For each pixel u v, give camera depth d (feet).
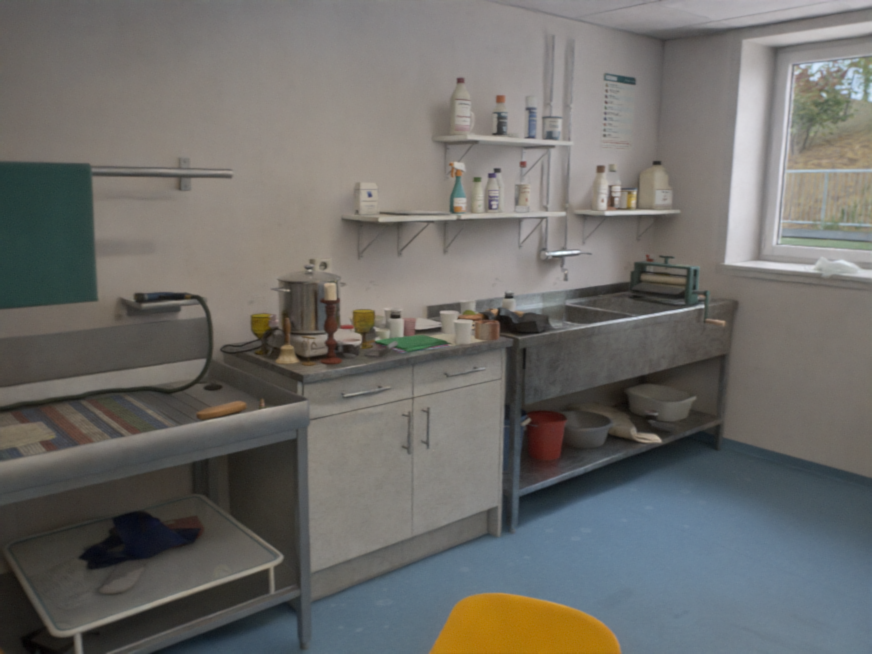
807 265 14.323
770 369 14.101
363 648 8.362
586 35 13.543
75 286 7.630
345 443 9.019
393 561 10.066
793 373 13.780
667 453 14.616
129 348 9.068
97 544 8.224
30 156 8.145
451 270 12.262
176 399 8.674
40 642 7.130
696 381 15.307
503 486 11.229
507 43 12.349
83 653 6.971
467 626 4.416
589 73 13.738
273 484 9.191
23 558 8.676
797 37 13.558
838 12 12.500
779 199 14.836
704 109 14.551
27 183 7.219
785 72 14.406
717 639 8.601
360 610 9.109
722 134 14.327
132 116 8.760
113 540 8.330
